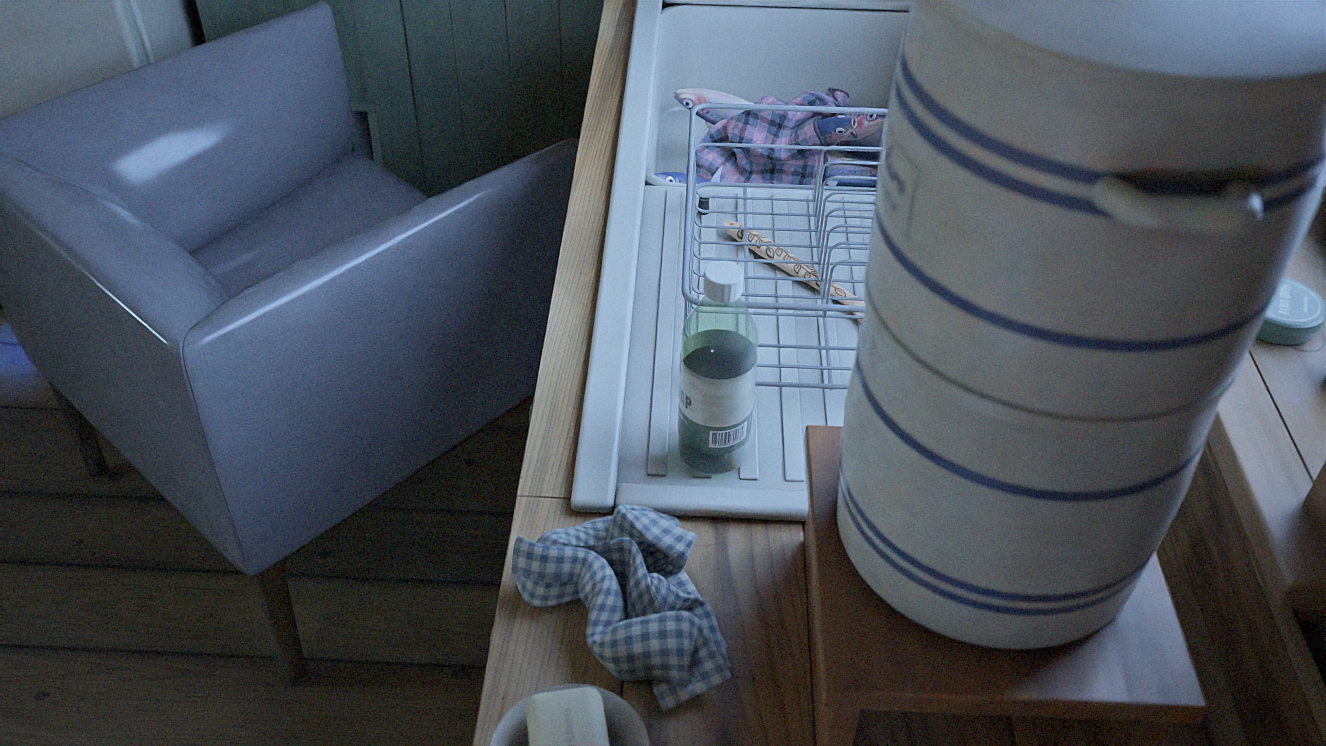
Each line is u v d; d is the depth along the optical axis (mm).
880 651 818
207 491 1641
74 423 2205
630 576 972
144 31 2173
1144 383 643
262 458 1641
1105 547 737
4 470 2304
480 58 2334
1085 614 792
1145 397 651
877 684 798
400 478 1883
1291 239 613
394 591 2104
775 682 949
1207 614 992
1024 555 738
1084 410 657
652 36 1726
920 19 613
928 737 915
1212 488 992
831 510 912
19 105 2215
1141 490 711
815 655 933
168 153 1947
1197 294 604
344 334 1646
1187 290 601
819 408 1181
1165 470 712
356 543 2183
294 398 1632
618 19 1801
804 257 1364
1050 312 620
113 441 1909
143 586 2104
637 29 1742
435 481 2299
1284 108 537
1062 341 628
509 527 2215
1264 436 905
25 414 2416
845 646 820
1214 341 635
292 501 1724
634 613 969
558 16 2270
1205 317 618
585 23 2277
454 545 2183
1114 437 670
